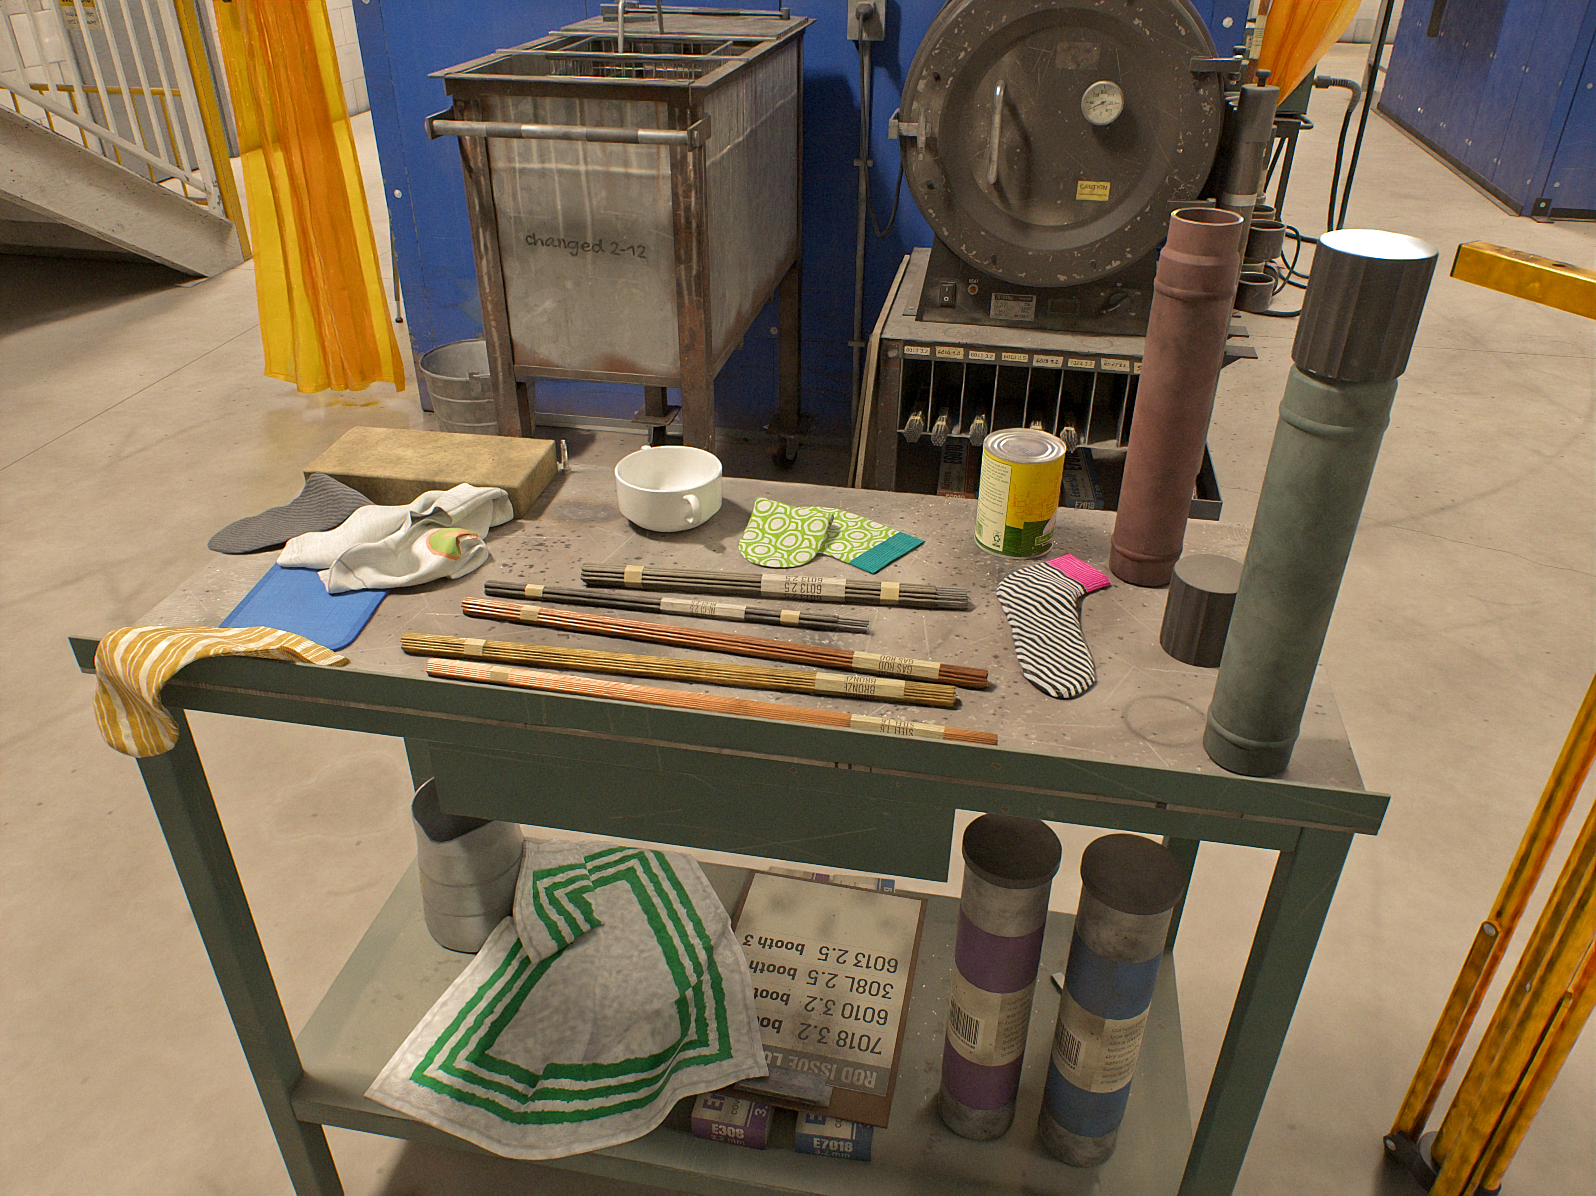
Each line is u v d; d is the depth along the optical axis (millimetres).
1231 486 3075
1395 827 1979
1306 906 868
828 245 2976
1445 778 2087
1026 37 2012
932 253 2287
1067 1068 1141
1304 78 4019
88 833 1943
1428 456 3242
